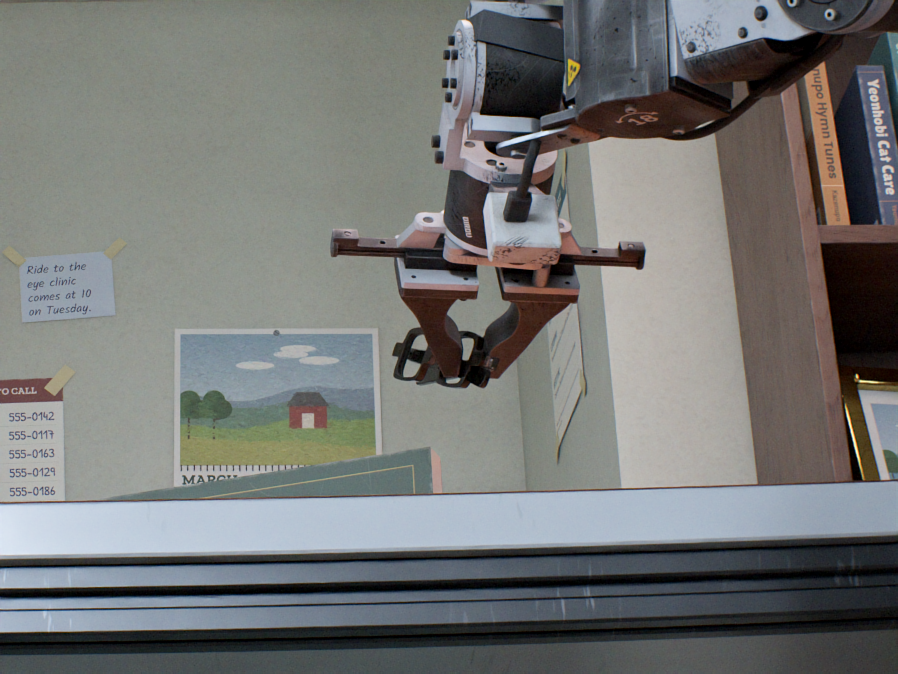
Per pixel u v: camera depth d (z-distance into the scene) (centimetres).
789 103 220.1
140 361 311.6
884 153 222.9
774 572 107.1
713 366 240.4
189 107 328.8
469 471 305.5
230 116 328.2
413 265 125.5
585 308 255.5
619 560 107.2
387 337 313.7
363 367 311.2
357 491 145.3
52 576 106.9
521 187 114.2
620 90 110.3
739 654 124.5
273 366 311.0
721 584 107.5
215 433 306.7
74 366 311.2
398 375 138.0
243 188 323.2
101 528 106.8
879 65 231.3
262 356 311.7
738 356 240.9
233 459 305.2
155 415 308.3
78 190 322.7
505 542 106.6
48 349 312.2
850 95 229.9
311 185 323.6
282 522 107.0
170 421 307.9
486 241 122.8
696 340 241.6
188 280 317.0
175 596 107.3
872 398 220.1
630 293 243.9
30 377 310.4
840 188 219.1
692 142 252.0
